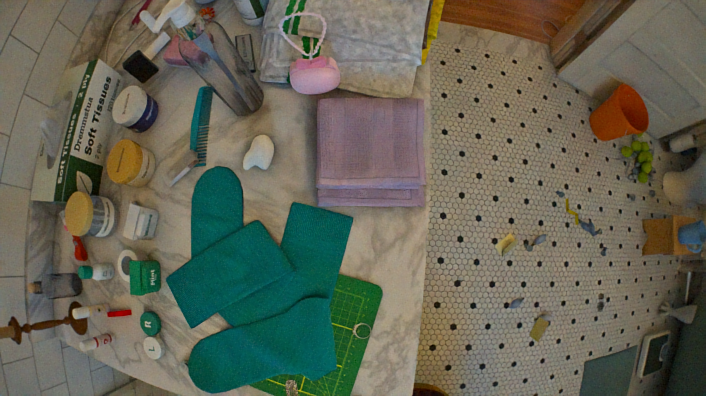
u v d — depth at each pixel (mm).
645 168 1150
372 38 330
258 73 370
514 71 1300
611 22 796
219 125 361
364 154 333
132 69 334
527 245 1161
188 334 325
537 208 1208
